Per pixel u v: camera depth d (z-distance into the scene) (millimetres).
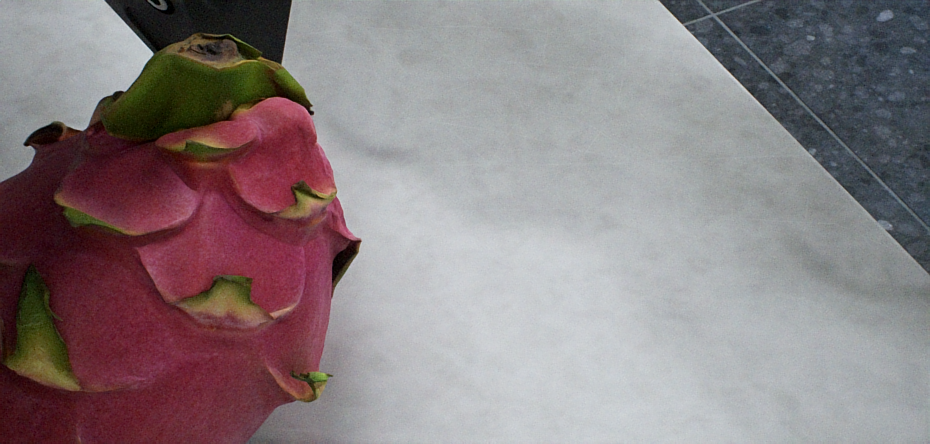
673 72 503
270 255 371
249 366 375
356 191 475
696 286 461
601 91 498
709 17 1783
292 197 372
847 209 477
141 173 367
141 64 497
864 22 1786
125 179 366
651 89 499
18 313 359
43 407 368
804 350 451
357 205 472
